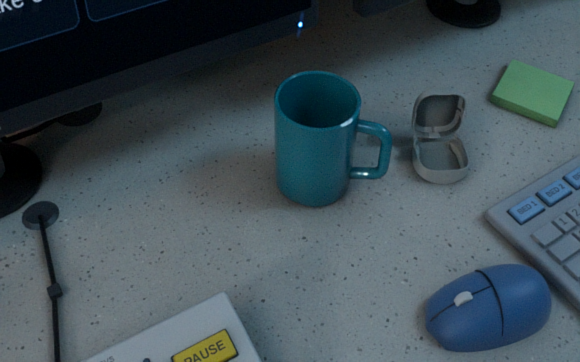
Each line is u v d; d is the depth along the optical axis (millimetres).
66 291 570
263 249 607
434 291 583
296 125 577
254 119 724
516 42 837
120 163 673
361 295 577
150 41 529
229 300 524
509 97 747
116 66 524
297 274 590
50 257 586
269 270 592
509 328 538
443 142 704
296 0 585
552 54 823
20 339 538
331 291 579
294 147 595
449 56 812
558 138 720
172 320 508
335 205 645
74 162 672
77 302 563
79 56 503
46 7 469
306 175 612
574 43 840
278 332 551
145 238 611
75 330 545
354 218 635
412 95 760
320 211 639
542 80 770
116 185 653
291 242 613
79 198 641
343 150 601
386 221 634
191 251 603
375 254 607
